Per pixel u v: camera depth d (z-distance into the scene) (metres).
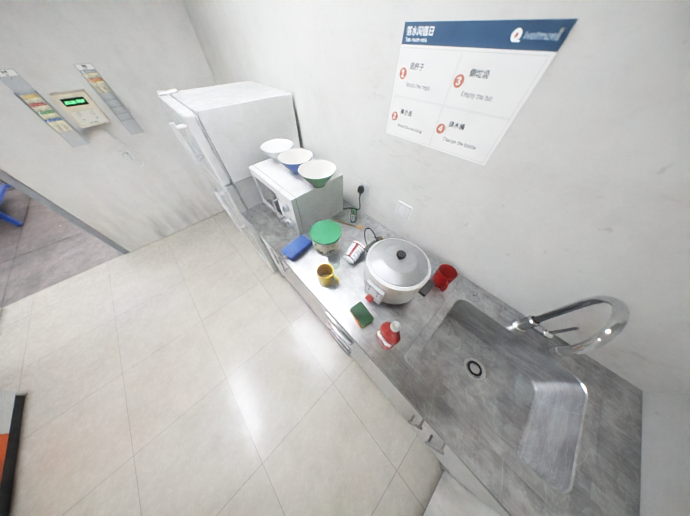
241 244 2.228
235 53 1.301
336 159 1.121
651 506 0.458
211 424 1.221
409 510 1.000
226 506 1.012
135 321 1.652
